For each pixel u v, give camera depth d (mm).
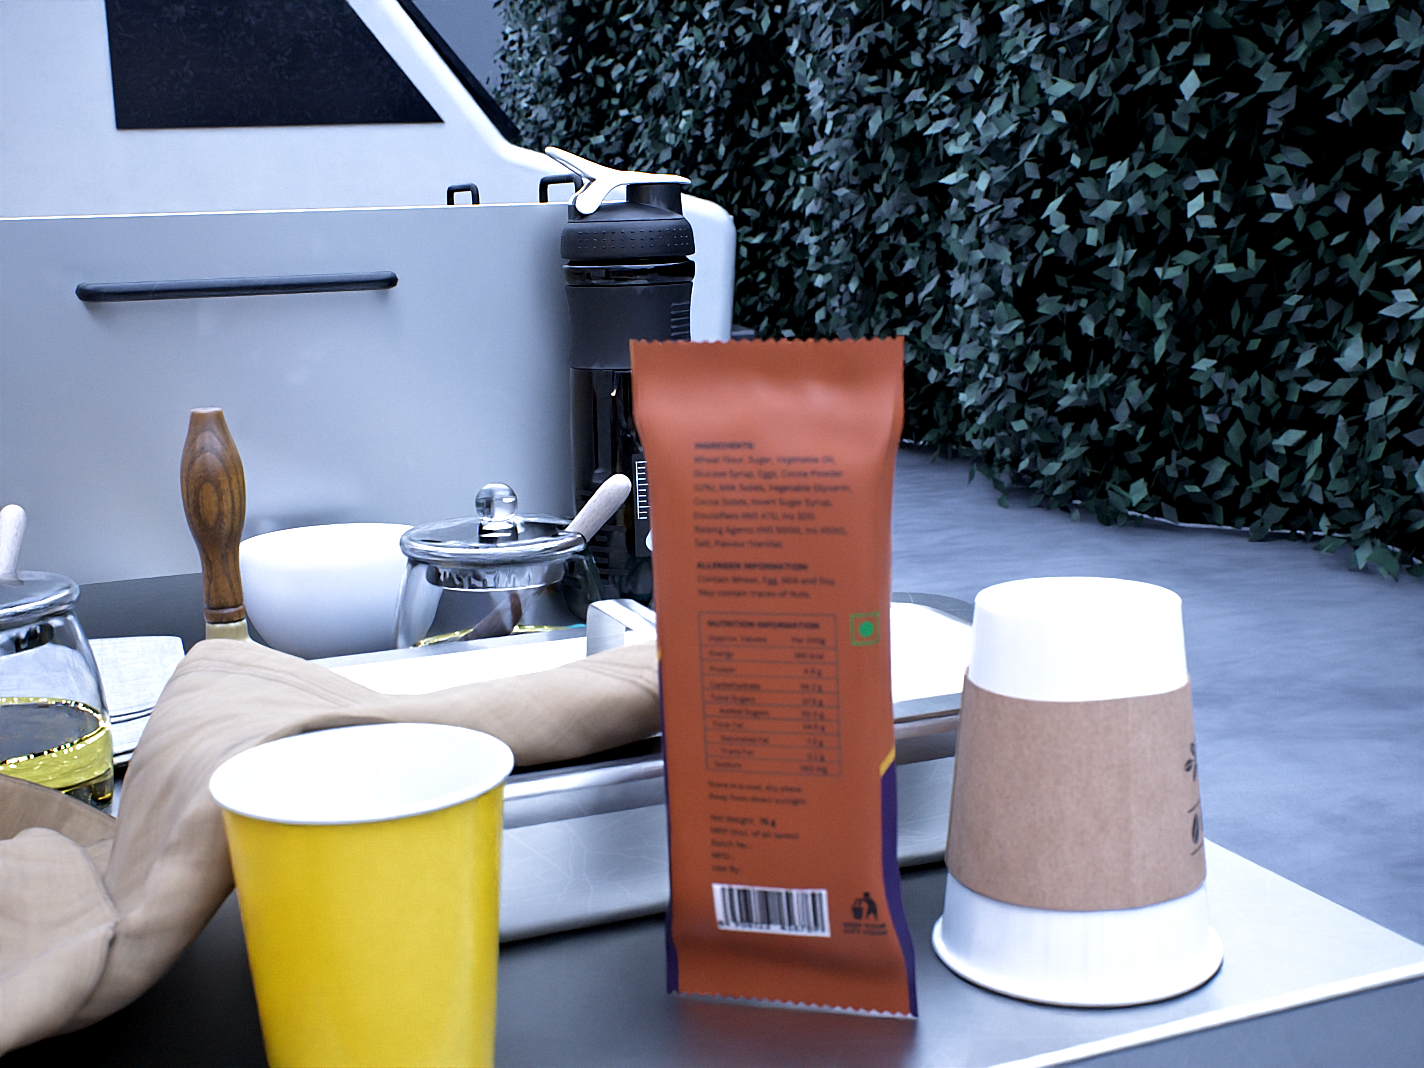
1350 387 4554
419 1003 445
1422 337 4492
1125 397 4982
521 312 1045
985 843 531
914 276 6494
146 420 974
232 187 5519
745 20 7601
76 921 544
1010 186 5384
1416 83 4383
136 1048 510
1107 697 512
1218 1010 514
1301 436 4589
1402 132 4436
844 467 473
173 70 5422
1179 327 4957
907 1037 503
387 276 977
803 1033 507
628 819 570
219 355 984
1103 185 4847
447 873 442
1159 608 552
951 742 607
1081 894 516
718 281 5844
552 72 8799
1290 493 4801
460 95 5607
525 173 5672
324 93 5512
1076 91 4898
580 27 8785
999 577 4571
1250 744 3124
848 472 472
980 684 534
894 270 6305
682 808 505
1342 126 4520
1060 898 518
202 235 970
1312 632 3902
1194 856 530
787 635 484
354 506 1026
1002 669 524
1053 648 513
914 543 5063
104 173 5445
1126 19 4730
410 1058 447
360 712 498
